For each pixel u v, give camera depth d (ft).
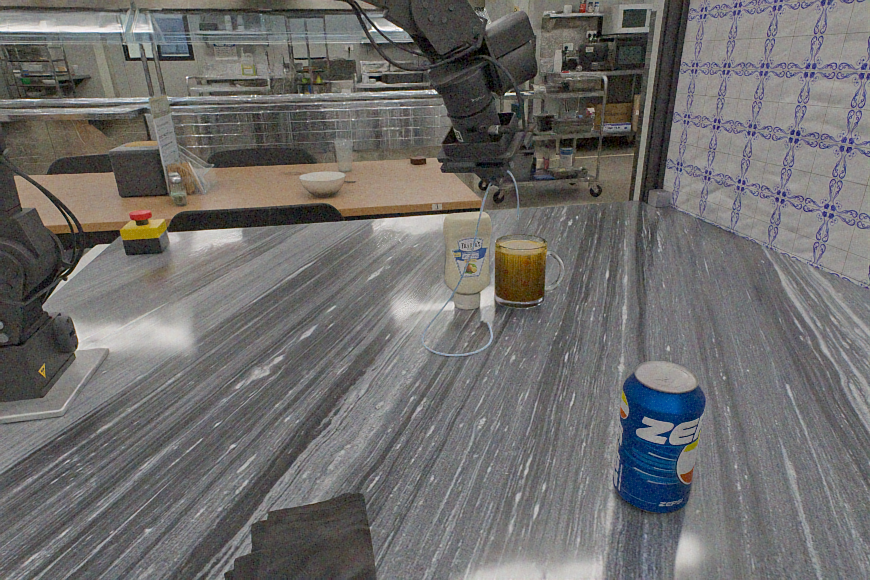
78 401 2.211
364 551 1.463
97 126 11.469
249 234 4.226
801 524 1.575
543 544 1.519
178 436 1.989
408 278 3.329
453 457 1.848
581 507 1.638
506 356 2.450
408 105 12.790
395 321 2.796
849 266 3.130
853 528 1.563
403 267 3.503
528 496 1.681
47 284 2.285
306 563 1.446
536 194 16.336
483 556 1.487
